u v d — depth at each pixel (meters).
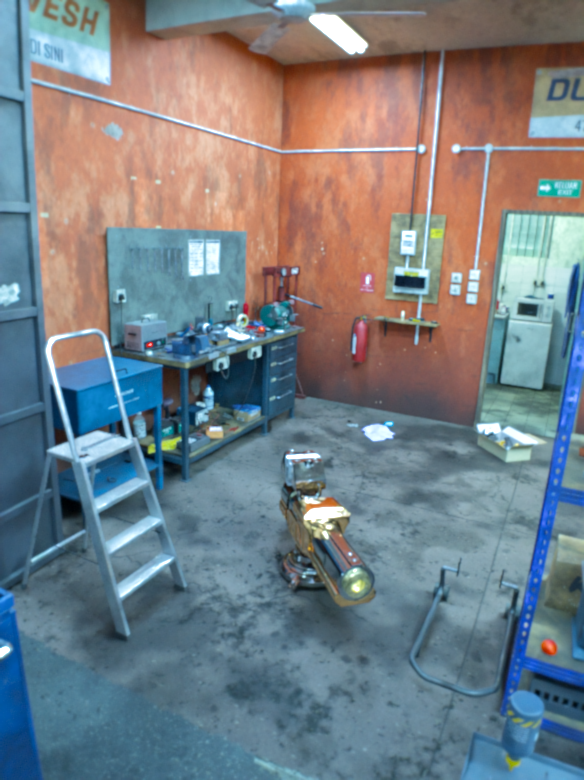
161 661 2.298
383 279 5.471
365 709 2.101
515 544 3.320
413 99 4.951
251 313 5.661
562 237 6.765
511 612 2.590
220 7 3.448
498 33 4.244
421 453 4.689
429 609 2.705
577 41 4.266
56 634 2.414
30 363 2.665
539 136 4.560
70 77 3.272
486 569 3.055
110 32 3.472
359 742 1.954
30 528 2.808
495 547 3.281
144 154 3.947
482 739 1.274
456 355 5.314
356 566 2.329
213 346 4.113
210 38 4.362
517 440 4.781
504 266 7.151
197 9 3.523
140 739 1.923
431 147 4.980
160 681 2.192
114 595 2.383
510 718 1.142
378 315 5.580
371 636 2.505
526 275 7.054
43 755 1.831
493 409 5.997
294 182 5.660
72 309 3.607
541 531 1.853
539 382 6.751
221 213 4.913
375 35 4.476
